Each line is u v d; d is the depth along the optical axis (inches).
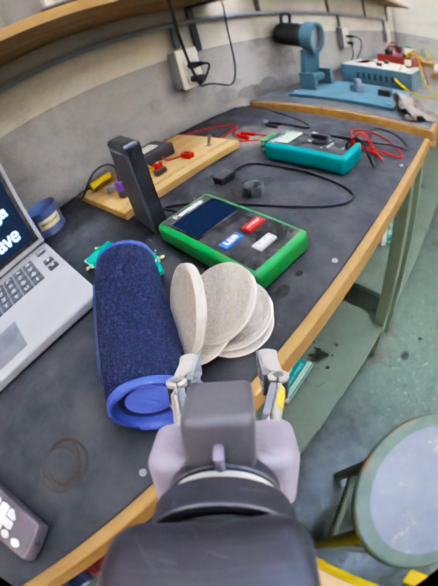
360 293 55.89
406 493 14.25
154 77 28.20
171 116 31.83
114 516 8.49
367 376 44.37
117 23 22.36
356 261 14.69
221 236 15.96
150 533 2.36
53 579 6.49
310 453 38.46
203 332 10.47
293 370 39.52
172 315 12.48
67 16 12.09
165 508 2.99
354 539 16.20
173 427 4.68
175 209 21.20
